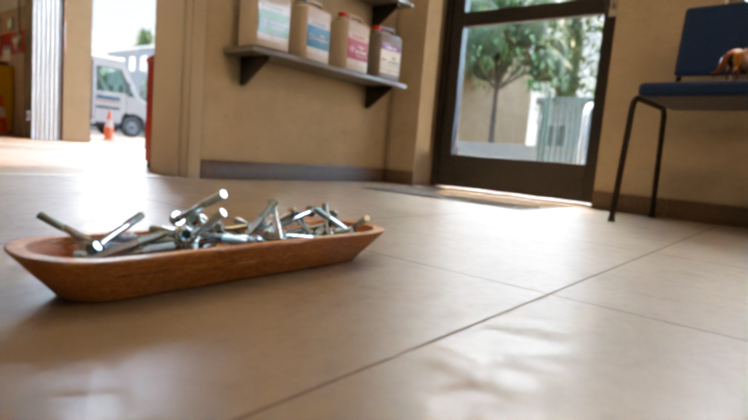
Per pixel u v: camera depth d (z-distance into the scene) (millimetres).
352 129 2906
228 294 582
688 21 2023
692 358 501
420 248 977
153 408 326
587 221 1774
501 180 2898
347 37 2549
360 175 2998
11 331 428
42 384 345
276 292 606
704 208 2129
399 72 3067
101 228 908
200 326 475
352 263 797
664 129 2071
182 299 550
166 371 379
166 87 2231
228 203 1425
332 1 2664
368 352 447
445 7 3051
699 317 653
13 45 7026
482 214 1710
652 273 923
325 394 364
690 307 700
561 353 484
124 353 404
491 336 515
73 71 6104
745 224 2045
